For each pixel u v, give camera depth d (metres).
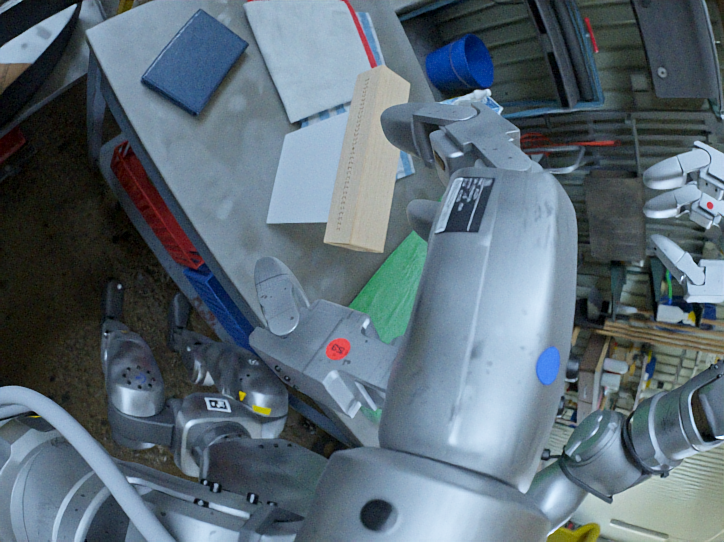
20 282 0.739
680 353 1.923
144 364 0.495
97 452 0.059
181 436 0.428
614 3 1.040
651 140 1.363
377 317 0.515
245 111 0.355
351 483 0.060
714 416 0.143
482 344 0.067
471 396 0.065
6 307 0.707
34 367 0.776
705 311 1.500
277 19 0.342
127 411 0.419
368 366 0.096
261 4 0.325
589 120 1.513
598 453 0.232
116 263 0.956
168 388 1.104
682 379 2.009
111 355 0.485
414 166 0.543
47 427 0.086
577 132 1.671
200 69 0.299
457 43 1.450
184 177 0.323
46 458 0.074
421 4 1.472
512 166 0.092
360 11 0.435
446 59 1.509
